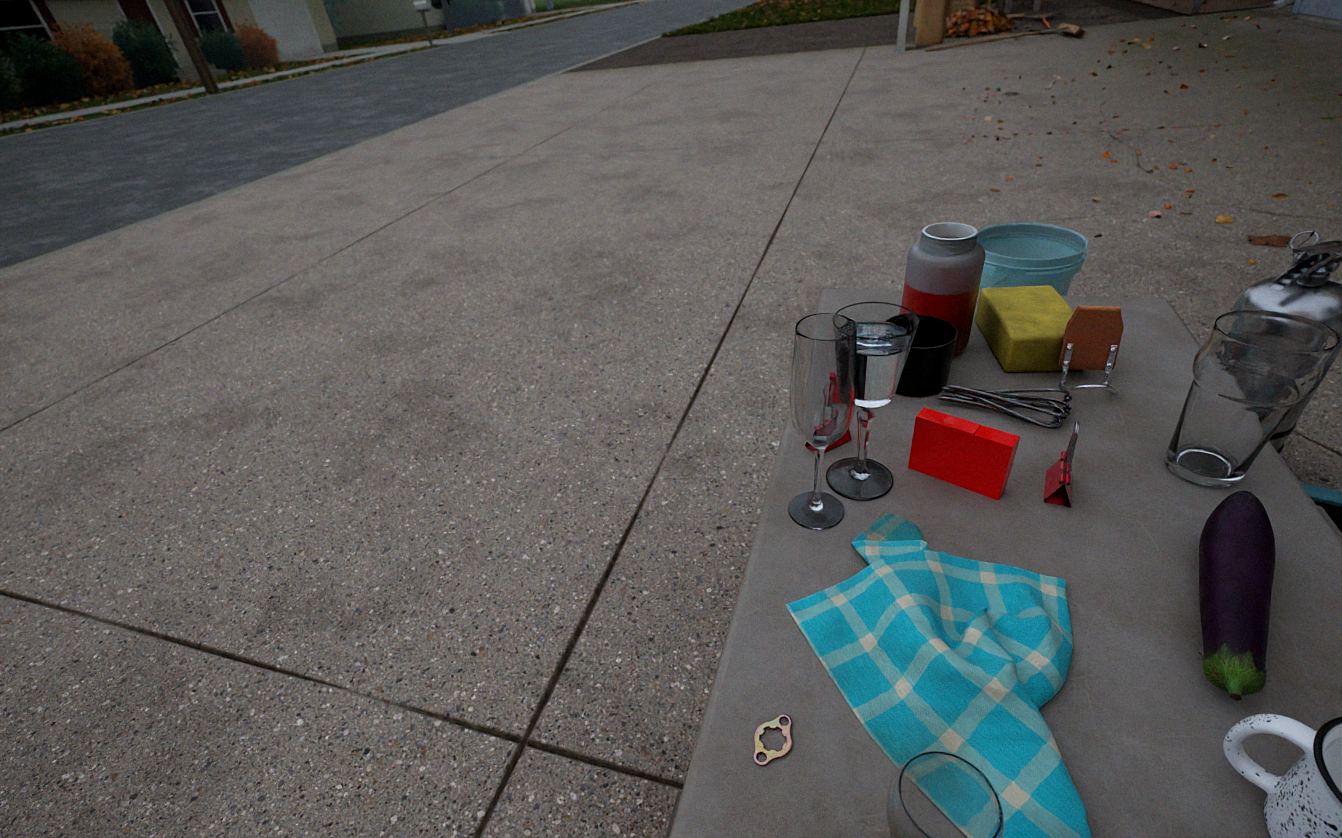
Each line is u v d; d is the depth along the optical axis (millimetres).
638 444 1726
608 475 1632
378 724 1129
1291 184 2738
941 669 472
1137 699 474
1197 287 2097
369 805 1014
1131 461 681
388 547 1502
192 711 1192
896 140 4122
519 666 1197
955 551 608
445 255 3203
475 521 1544
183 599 1434
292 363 2379
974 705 458
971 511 648
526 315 2493
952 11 9200
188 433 2040
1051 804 407
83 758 1139
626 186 3891
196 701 1209
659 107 6138
